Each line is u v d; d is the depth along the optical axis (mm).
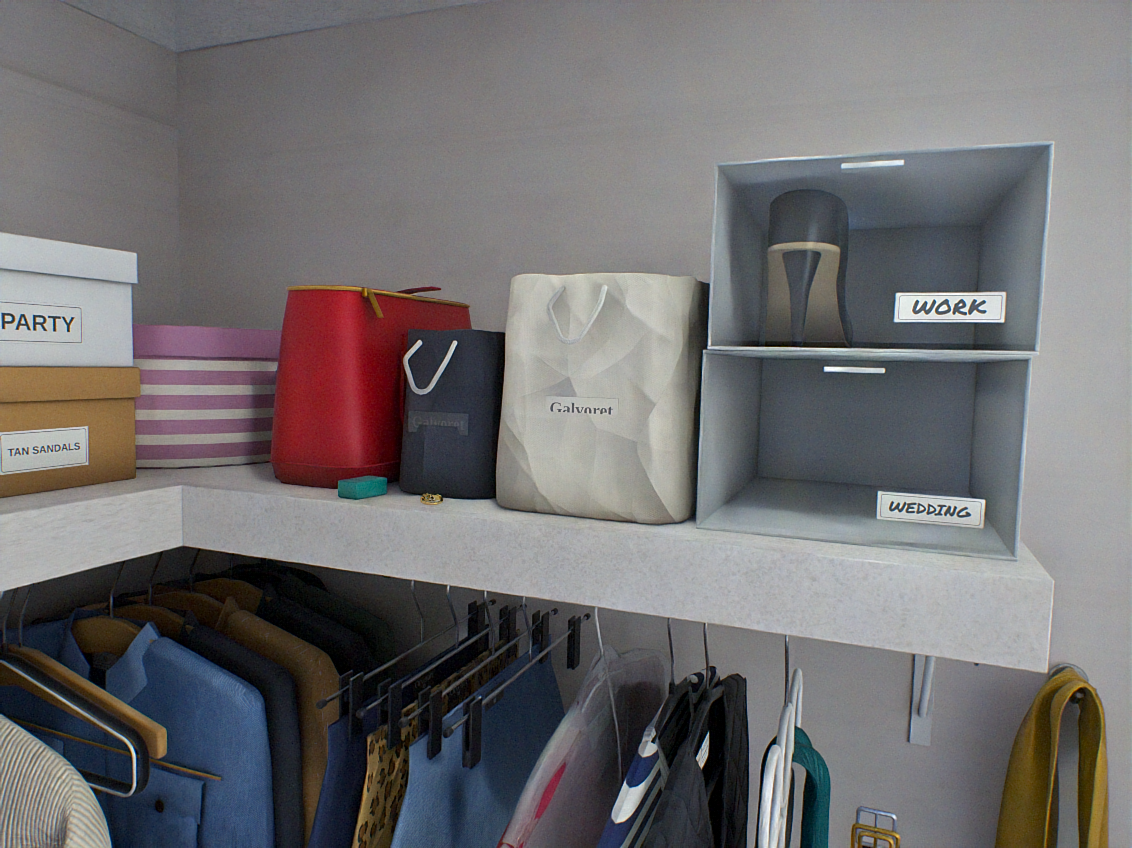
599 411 710
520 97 1123
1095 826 835
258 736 886
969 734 958
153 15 1291
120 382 852
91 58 1214
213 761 890
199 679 901
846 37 958
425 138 1185
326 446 833
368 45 1211
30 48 1128
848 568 592
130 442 873
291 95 1271
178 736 911
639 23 1052
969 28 909
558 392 724
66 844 681
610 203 1083
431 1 1157
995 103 904
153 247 1334
